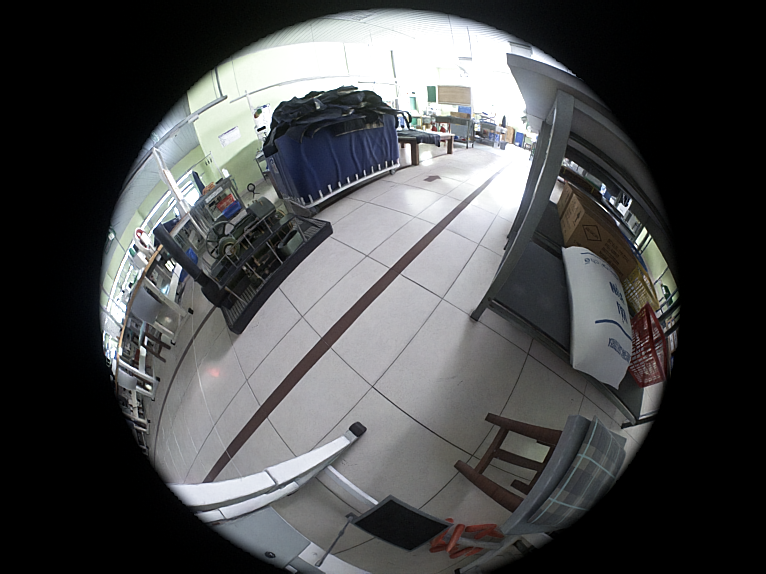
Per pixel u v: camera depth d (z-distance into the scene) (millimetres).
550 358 561
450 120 2462
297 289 921
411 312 777
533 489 91
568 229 685
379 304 815
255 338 776
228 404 565
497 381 569
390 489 384
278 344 749
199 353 736
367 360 681
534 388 513
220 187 1274
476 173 1712
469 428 491
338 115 669
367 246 1039
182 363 685
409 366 653
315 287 912
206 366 683
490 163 2085
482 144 3524
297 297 890
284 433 515
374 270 928
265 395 609
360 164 1236
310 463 231
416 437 502
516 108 3385
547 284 593
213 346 763
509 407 500
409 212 1209
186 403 503
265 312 861
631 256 273
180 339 819
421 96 4676
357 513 310
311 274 969
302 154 838
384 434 519
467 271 868
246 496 60
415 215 1180
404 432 517
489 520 200
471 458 420
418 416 545
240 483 72
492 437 450
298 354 716
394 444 494
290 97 1979
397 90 3812
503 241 976
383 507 289
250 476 98
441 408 551
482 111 2962
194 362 696
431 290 827
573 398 420
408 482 398
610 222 447
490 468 375
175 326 921
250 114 1608
